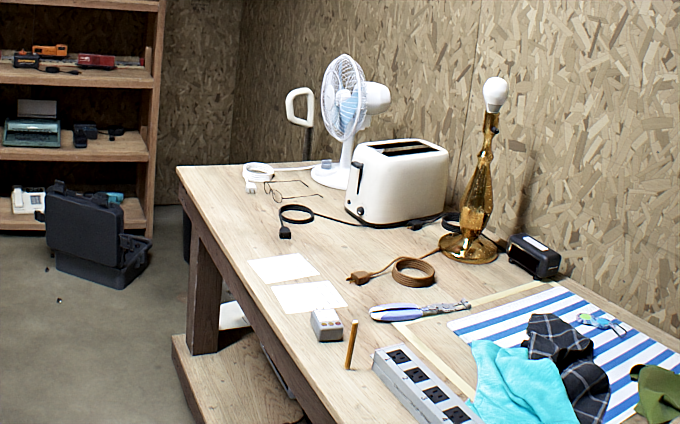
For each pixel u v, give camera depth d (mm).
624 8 1083
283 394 1477
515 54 1384
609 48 1113
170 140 3325
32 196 2830
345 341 882
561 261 1156
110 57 2886
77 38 3073
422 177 1399
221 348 1687
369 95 1668
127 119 3217
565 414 639
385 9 1976
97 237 2284
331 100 1664
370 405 714
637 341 828
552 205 1211
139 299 2295
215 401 1418
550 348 807
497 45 1449
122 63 3044
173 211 3286
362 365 814
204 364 1590
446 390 698
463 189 1515
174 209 3317
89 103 3126
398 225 1392
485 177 1221
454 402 670
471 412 645
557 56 1253
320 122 2372
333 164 1765
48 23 3005
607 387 705
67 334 1951
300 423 1350
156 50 2826
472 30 1547
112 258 2274
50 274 2374
